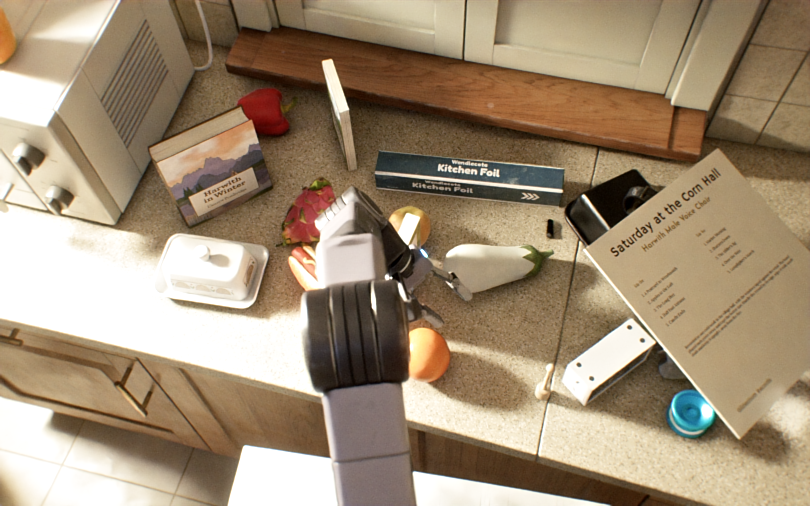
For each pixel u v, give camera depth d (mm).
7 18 1280
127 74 1358
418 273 981
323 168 1472
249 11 1499
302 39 1522
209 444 1948
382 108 1532
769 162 1434
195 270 1312
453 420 1240
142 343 1324
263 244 1402
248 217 1430
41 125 1187
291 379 1283
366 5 1442
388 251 933
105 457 2172
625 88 1433
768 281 1263
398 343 617
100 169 1332
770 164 1432
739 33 1250
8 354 1717
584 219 1357
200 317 1341
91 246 1415
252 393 1499
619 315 1310
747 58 1296
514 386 1261
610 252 1199
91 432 2205
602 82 1433
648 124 1394
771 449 1204
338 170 1469
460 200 1427
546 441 1219
